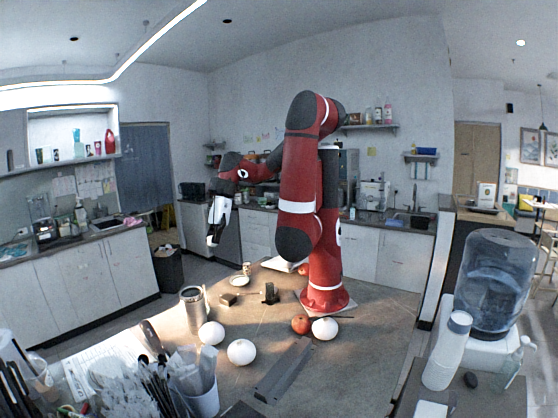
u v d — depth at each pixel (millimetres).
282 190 681
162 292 2635
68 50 1713
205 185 3974
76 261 1787
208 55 2912
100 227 2415
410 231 1734
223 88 3511
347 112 2465
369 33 2065
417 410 413
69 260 1734
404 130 2140
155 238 4608
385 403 471
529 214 3084
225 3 1722
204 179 3943
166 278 2572
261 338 772
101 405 454
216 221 867
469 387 431
